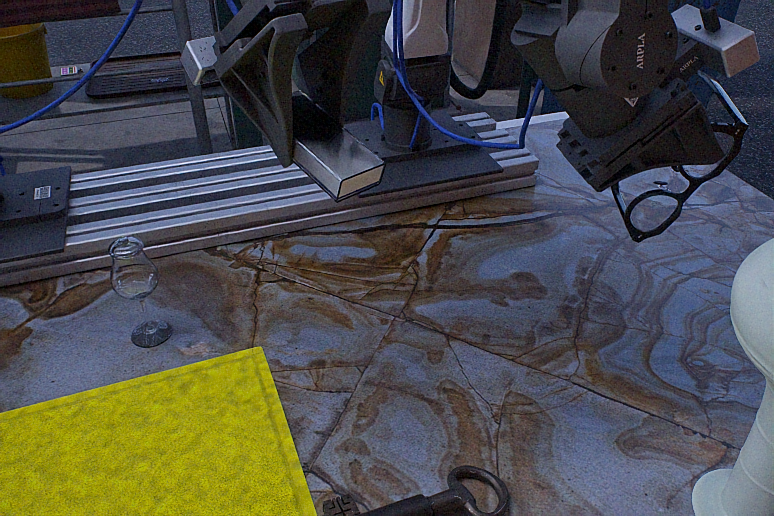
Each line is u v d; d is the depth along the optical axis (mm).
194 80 491
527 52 470
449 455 537
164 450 537
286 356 629
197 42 481
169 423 559
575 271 736
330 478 520
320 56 475
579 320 670
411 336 651
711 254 762
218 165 855
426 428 560
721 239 786
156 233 740
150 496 503
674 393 591
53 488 508
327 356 629
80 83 565
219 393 586
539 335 652
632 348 637
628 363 621
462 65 3437
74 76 1888
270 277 729
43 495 503
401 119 826
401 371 613
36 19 1756
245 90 469
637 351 634
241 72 445
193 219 751
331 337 651
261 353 627
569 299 697
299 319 672
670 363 621
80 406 574
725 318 672
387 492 510
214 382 597
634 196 867
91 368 617
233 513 491
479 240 786
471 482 517
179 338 650
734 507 472
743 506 464
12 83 1846
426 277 728
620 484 515
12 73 2293
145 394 585
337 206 802
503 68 3170
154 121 2927
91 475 518
